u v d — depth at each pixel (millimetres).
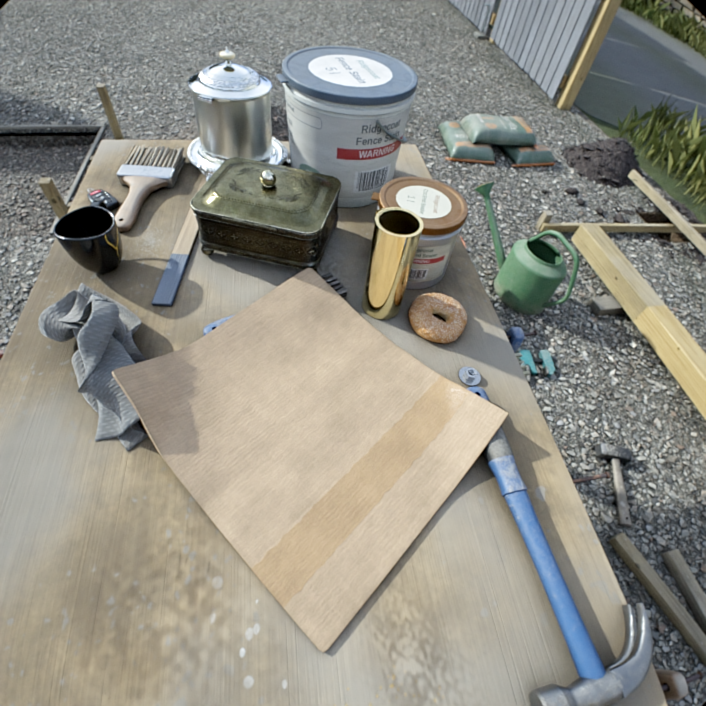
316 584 378
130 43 3248
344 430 475
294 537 400
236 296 592
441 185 606
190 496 419
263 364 520
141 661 334
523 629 374
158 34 3410
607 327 1768
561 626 365
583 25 2836
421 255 578
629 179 2568
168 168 732
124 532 392
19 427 444
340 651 352
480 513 437
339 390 508
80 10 3709
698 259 2150
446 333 558
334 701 331
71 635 339
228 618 359
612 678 335
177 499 416
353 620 367
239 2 4210
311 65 642
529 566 408
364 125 619
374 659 351
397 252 487
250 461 442
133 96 2668
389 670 347
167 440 428
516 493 430
